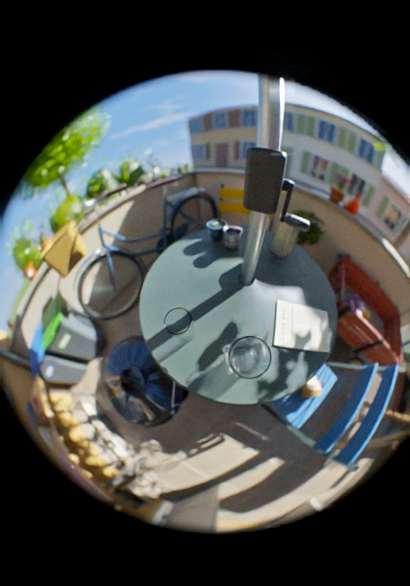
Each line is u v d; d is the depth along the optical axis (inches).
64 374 22.41
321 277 18.72
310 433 23.07
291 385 11.48
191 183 47.84
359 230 22.62
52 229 26.89
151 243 54.08
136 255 38.27
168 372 12.70
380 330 24.98
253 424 28.31
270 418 28.81
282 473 14.97
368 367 11.03
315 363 12.36
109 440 16.74
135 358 20.08
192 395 33.71
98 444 14.46
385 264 19.95
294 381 11.67
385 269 20.75
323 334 13.80
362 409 20.84
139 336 23.52
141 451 20.71
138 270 42.96
